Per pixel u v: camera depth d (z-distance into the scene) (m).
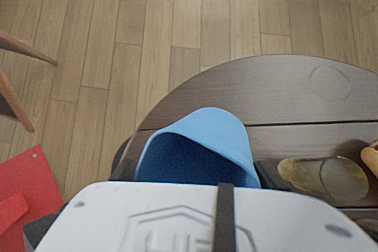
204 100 0.451
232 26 1.585
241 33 1.567
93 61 1.598
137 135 0.444
